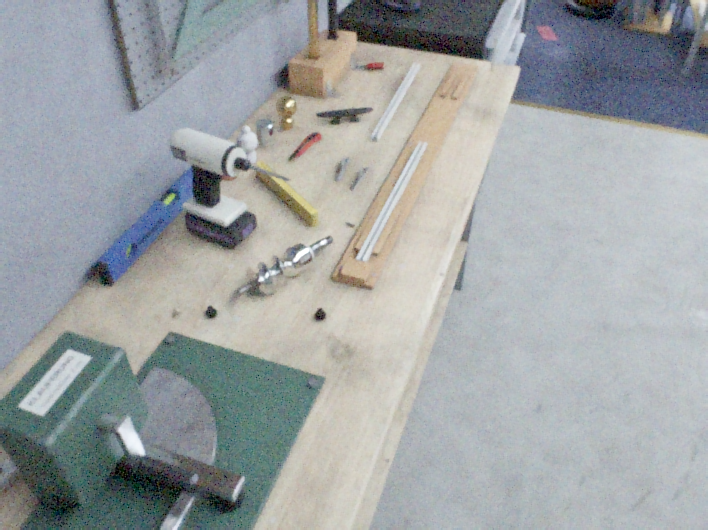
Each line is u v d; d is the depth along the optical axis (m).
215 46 1.332
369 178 1.397
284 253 1.204
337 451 0.884
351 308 1.096
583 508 1.735
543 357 2.149
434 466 1.835
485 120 1.601
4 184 0.908
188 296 1.114
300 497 0.831
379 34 1.980
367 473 0.859
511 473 1.818
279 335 1.047
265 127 1.443
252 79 1.581
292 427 0.904
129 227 1.233
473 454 1.866
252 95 1.602
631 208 2.802
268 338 1.042
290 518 0.809
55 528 0.783
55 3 0.915
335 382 0.975
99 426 0.731
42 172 0.976
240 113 1.564
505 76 1.799
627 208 2.801
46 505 0.798
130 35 1.062
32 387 0.706
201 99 1.375
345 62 1.774
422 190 1.364
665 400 2.013
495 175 2.986
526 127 3.337
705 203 2.840
